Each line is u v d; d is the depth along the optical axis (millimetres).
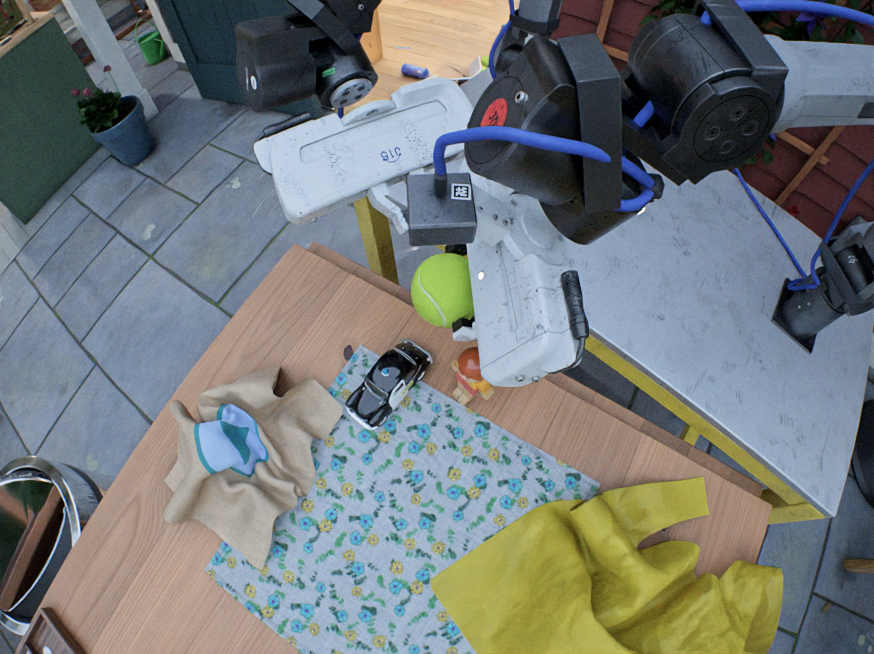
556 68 161
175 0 1414
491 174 198
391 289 584
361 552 410
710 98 145
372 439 463
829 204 920
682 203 577
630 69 197
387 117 344
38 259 1540
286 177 315
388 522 423
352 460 453
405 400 482
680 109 160
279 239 1515
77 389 1262
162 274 1464
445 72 1986
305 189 320
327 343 516
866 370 450
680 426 1188
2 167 1398
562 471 444
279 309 538
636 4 857
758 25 675
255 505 400
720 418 434
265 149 321
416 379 475
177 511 387
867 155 740
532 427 467
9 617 394
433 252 1474
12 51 1162
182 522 419
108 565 389
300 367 502
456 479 443
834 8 140
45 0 2024
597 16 940
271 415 474
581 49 166
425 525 422
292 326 526
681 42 157
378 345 514
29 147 1487
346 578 398
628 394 1239
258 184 1650
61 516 503
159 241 1538
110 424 1206
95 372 1288
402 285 1417
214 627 369
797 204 999
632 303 501
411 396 484
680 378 457
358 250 1483
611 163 183
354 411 452
